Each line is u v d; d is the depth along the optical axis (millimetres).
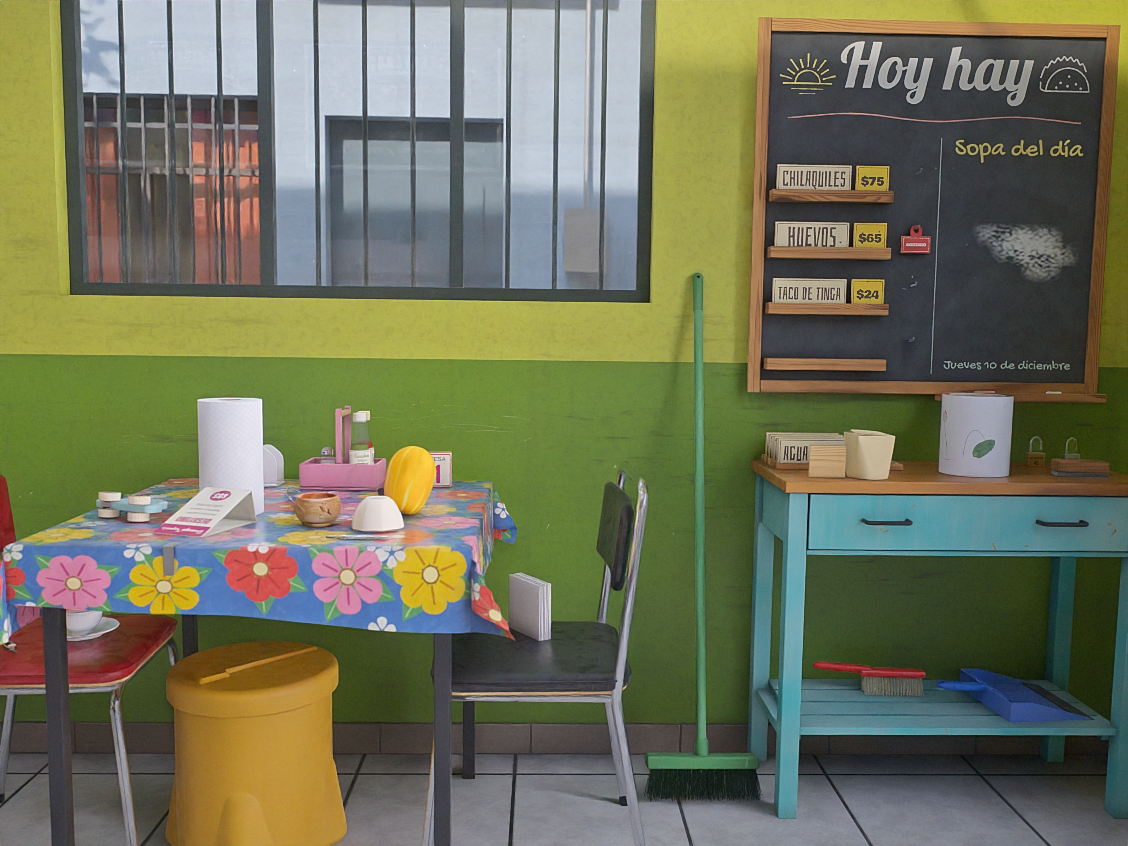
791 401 2659
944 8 2569
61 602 1761
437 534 1893
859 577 2711
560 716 2728
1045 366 2642
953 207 2594
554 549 2682
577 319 2624
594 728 2726
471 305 2614
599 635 2268
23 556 1755
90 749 2697
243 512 1992
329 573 1771
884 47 2550
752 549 2696
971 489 2306
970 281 2614
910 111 2567
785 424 2665
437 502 2238
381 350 2619
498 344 2625
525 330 2623
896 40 2549
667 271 2618
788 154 2570
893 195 2548
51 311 2588
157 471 2635
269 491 2355
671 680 2726
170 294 2645
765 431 2665
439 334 2619
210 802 2090
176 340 2603
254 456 2050
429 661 2704
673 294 2624
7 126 2539
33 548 1755
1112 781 2415
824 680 2699
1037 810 2446
